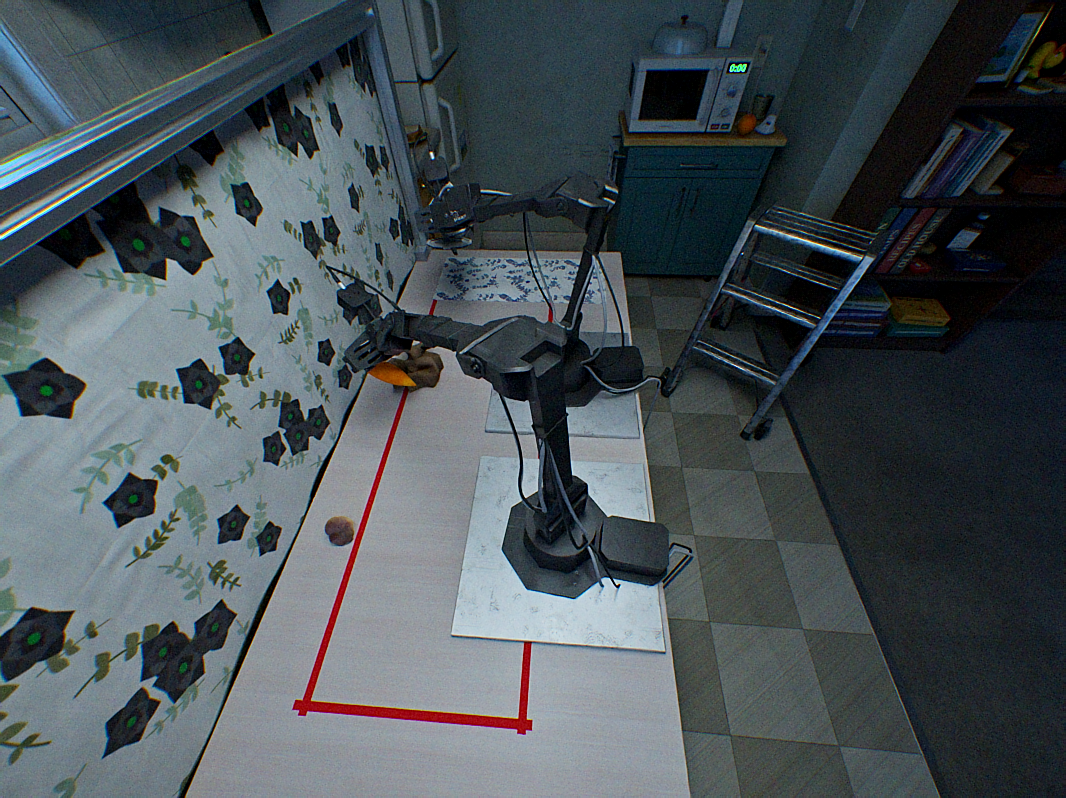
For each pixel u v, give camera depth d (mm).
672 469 1704
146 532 493
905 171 1456
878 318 1972
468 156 2212
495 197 737
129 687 478
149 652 503
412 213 1269
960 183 1488
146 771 502
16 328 364
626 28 1875
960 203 1514
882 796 1079
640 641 644
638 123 1841
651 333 2232
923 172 1458
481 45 1963
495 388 438
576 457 871
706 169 1948
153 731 507
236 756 578
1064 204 1490
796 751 1140
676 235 2222
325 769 567
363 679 632
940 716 1179
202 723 579
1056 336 2138
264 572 704
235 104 538
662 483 1665
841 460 1710
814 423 1831
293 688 627
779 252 2015
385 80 1003
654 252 2310
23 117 911
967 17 1255
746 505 1597
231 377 615
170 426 513
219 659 614
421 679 630
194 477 552
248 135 620
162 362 502
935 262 1820
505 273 1302
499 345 441
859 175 1682
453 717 599
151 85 1112
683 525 1553
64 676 412
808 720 1181
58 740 407
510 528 755
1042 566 1428
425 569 733
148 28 1097
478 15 1879
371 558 748
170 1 1154
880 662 1265
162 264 498
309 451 826
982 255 1765
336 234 877
